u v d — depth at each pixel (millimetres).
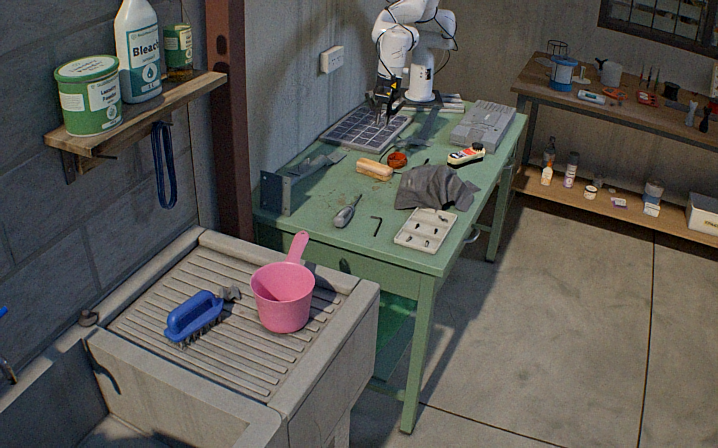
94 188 1185
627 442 1938
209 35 1351
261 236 1788
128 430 1281
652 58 2767
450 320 2486
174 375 1115
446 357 2303
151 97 1144
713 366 2255
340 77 2192
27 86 937
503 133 2213
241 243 1501
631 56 2813
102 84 960
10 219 980
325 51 2003
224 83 1405
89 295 1249
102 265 1269
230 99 1422
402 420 1947
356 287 1382
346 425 1651
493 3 2990
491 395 2141
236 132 1485
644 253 2966
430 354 2314
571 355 2325
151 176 1361
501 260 2860
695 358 2300
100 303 1271
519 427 2012
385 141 2117
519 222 3156
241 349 1232
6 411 985
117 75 997
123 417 1289
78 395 1196
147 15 1056
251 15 1547
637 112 2348
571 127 3156
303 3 1783
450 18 2150
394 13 1815
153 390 1139
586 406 2092
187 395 1084
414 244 1596
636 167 3099
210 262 1476
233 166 1525
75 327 1197
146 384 1139
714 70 2549
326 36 1993
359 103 2430
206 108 1490
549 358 2309
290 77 1849
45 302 1117
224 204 1607
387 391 1909
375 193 1840
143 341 1225
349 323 1278
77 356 1172
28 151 985
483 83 3248
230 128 1467
